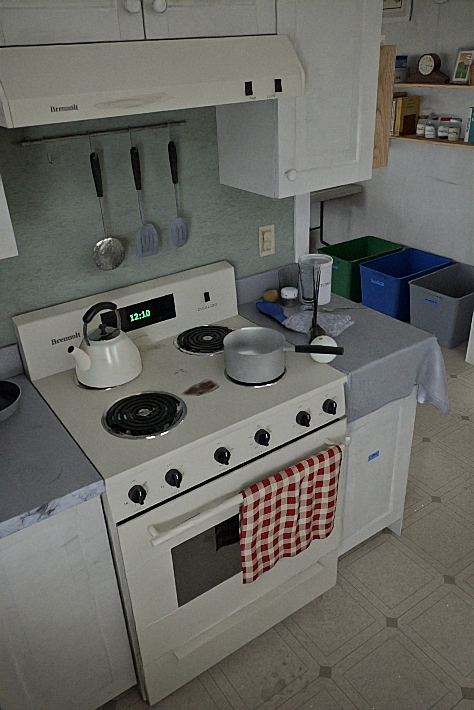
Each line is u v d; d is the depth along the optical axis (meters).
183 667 1.759
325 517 1.758
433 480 2.627
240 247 2.116
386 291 3.956
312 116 1.687
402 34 3.931
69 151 1.652
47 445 1.463
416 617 2.016
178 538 1.530
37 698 1.541
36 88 1.151
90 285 1.839
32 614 1.420
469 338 3.486
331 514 1.762
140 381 1.722
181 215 1.930
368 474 2.045
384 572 2.190
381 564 2.224
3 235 1.324
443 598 2.078
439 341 3.728
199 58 1.340
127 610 1.589
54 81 1.170
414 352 1.843
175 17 1.361
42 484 1.332
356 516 2.103
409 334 1.908
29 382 1.747
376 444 2.003
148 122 1.750
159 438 1.467
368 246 4.697
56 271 1.760
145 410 1.571
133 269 1.904
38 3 1.201
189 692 1.819
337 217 4.981
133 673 1.718
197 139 1.861
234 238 2.086
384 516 2.219
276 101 1.607
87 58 1.213
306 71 1.621
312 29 1.581
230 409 1.568
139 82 1.257
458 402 3.170
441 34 3.698
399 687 1.802
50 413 1.592
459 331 3.674
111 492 1.372
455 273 4.033
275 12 1.508
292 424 1.645
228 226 2.052
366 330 1.948
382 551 2.280
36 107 1.154
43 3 1.206
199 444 1.463
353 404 1.765
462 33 3.582
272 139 1.667
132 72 1.254
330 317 1.981
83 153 1.676
